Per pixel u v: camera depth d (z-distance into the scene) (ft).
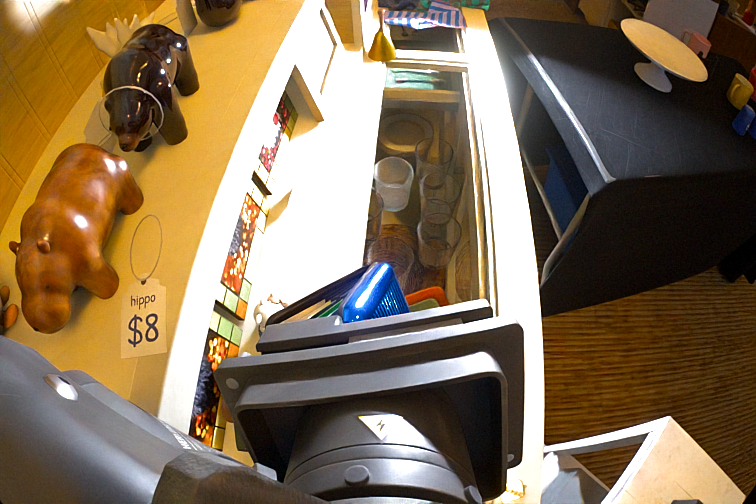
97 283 0.545
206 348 1.290
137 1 1.089
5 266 0.632
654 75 2.618
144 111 0.630
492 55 2.601
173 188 0.707
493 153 2.093
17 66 0.638
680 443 1.410
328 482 0.264
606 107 2.459
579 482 2.379
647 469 1.378
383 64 2.585
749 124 2.253
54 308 0.453
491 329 0.407
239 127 0.781
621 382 3.718
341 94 2.237
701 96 2.649
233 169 0.751
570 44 2.909
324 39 2.214
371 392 0.360
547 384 3.809
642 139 2.295
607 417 3.534
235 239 1.534
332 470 0.277
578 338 4.041
